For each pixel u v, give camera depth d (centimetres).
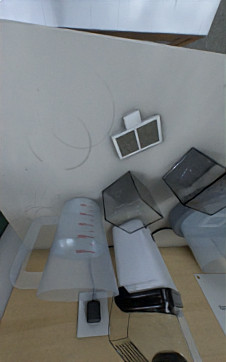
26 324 30.8
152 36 23.1
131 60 14.0
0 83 14.6
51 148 20.2
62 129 18.4
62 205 29.5
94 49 13.3
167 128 19.1
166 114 17.8
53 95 15.7
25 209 29.7
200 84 15.8
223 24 63.5
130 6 19.3
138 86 15.6
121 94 16.0
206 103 17.2
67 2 18.7
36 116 17.1
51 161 21.7
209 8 19.8
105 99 16.2
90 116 17.5
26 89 15.1
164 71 14.8
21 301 33.8
